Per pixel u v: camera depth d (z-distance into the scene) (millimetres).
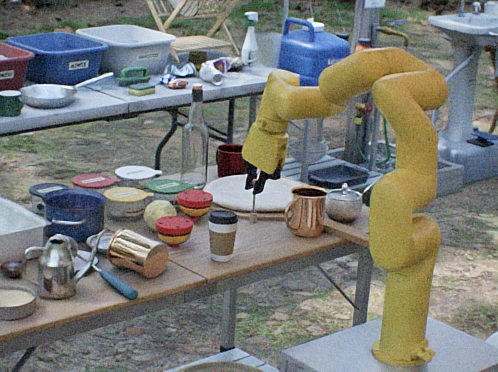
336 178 5398
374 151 5532
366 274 2969
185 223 2679
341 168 5486
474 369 2436
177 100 4604
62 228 2671
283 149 2781
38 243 2575
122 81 4676
